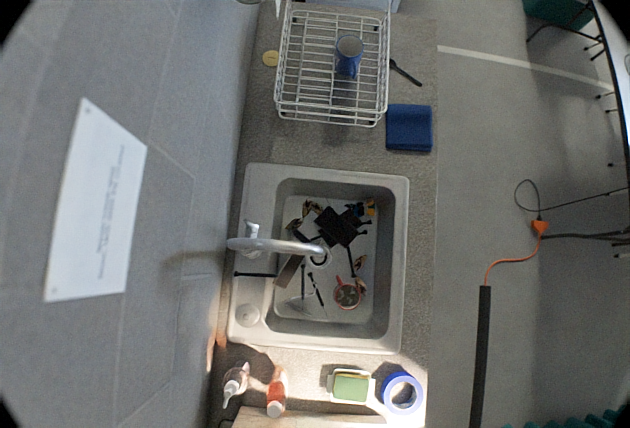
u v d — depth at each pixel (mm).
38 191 246
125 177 378
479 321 1815
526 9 2104
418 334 906
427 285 926
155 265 490
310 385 876
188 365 675
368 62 1017
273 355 884
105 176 337
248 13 897
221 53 704
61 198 272
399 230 943
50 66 237
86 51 280
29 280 241
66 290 286
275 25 1024
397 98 1003
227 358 878
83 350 319
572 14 1993
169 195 519
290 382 875
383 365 891
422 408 877
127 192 386
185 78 528
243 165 954
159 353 522
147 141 429
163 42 433
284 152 964
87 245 316
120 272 384
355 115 969
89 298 328
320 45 913
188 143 578
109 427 367
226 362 876
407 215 949
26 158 228
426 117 976
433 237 946
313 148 970
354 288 1038
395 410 838
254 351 883
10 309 219
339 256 1098
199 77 592
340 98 995
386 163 972
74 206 291
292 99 989
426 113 975
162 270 517
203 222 707
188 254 631
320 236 1085
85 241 312
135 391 439
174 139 516
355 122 964
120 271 384
